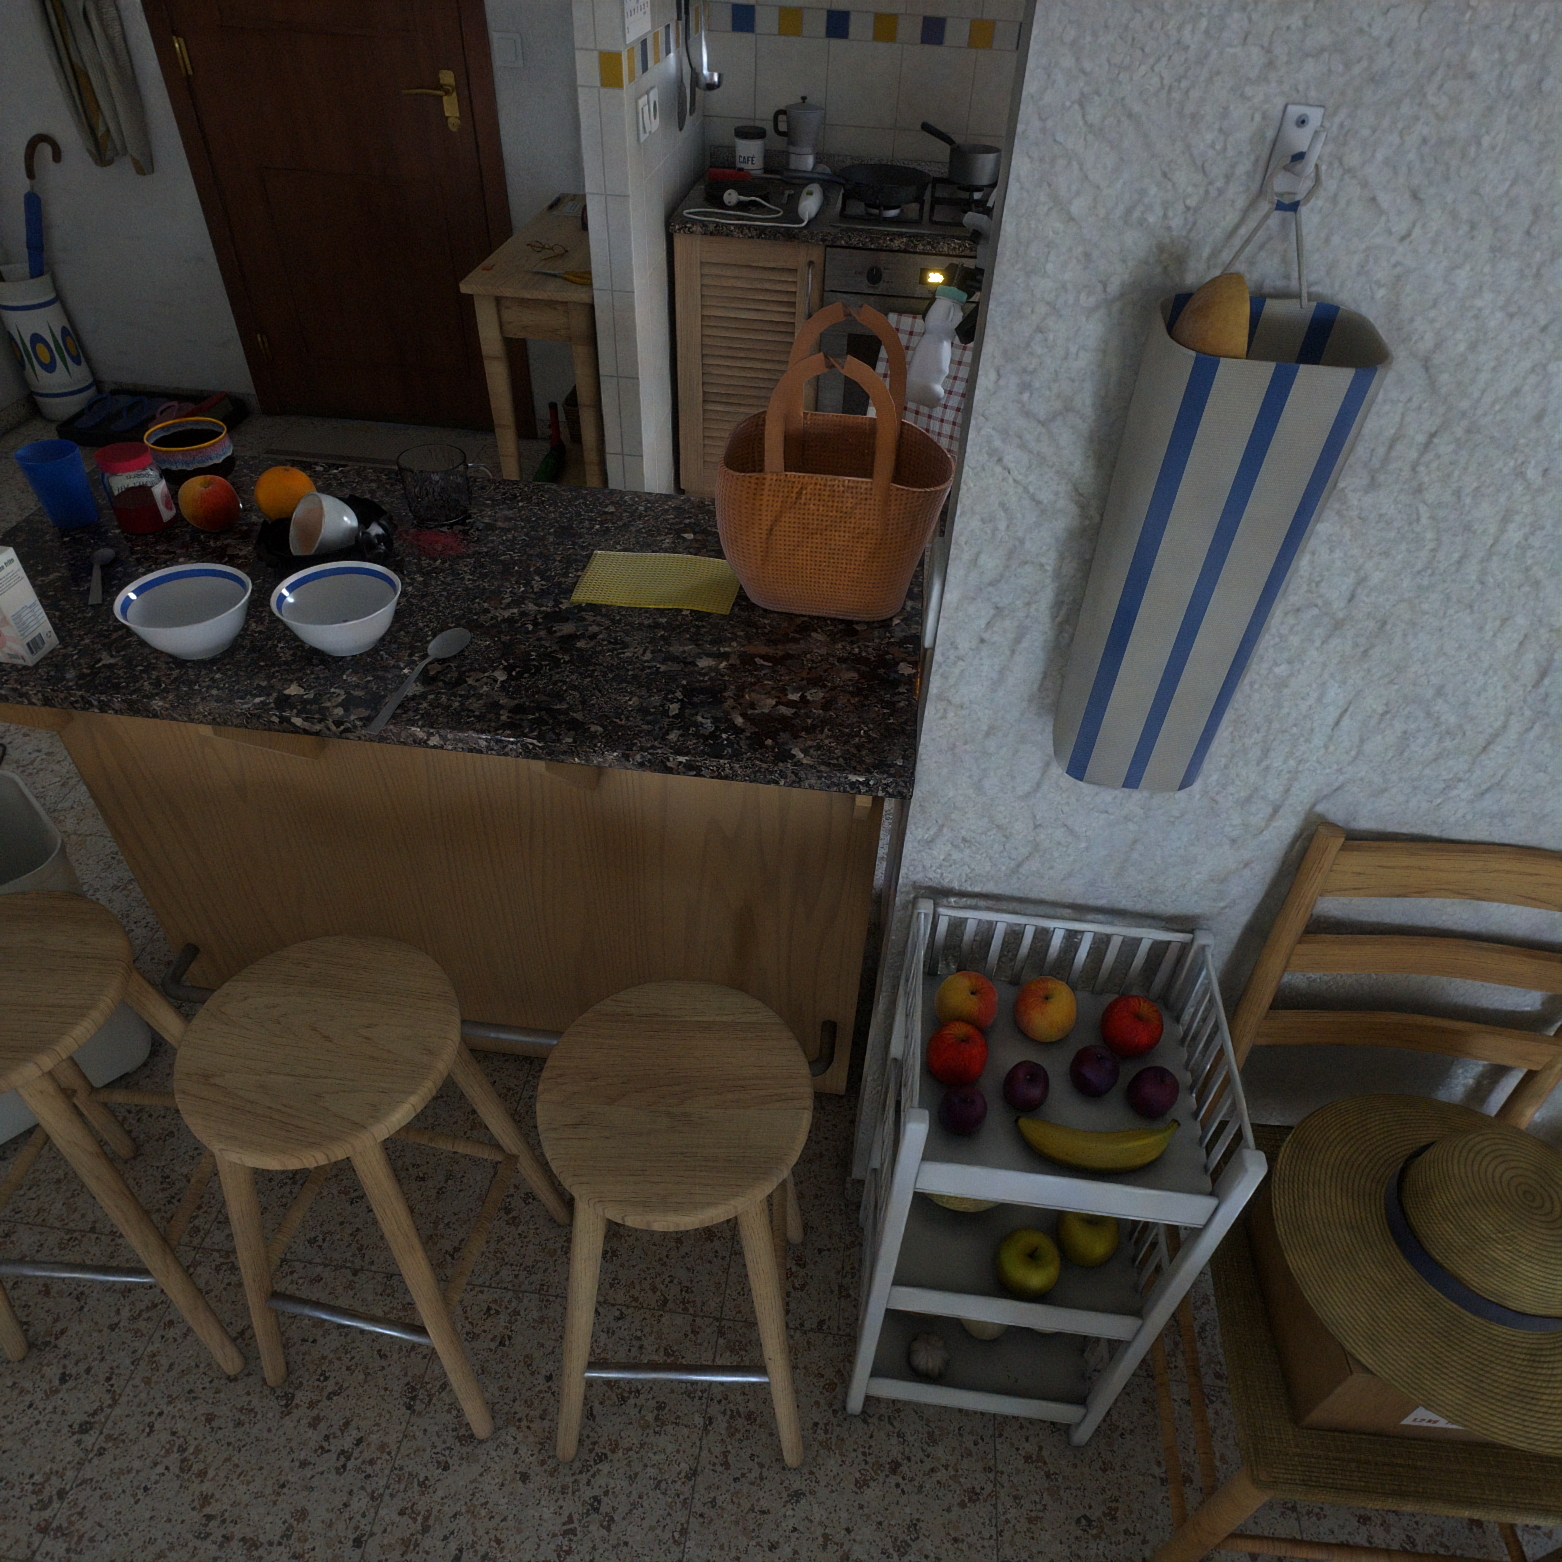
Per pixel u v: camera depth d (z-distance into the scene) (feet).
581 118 7.537
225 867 5.422
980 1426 4.890
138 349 12.347
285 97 10.452
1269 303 2.512
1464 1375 3.226
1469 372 2.628
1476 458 2.762
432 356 11.999
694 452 10.342
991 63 9.623
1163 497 2.514
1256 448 2.393
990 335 2.699
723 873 5.031
